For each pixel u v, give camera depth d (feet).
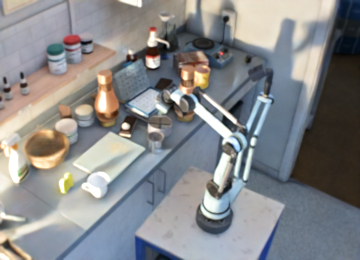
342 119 12.119
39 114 6.628
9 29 5.472
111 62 7.717
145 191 6.405
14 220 5.247
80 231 5.179
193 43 8.417
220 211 5.664
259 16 8.251
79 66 6.280
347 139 11.411
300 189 9.908
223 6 8.609
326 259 8.371
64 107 6.532
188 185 6.516
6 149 5.352
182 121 6.935
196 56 7.995
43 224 5.229
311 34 7.798
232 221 5.998
